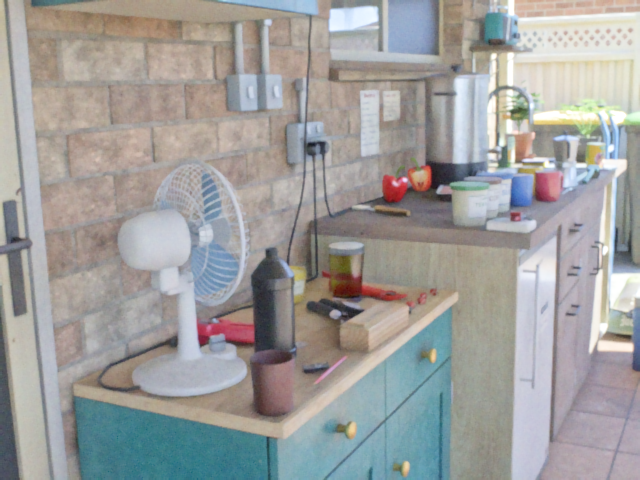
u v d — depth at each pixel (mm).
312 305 1877
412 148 3012
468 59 3565
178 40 1712
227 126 1895
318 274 2279
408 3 3128
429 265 2118
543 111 6272
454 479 2201
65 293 1462
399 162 2895
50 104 1396
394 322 1685
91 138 1493
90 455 1476
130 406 1404
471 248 2056
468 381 2128
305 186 2264
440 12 3448
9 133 1322
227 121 1898
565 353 2743
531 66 6251
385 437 1700
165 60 1673
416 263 2134
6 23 1305
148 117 1635
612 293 4807
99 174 1525
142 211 1646
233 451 1316
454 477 2200
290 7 1581
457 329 2115
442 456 2071
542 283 2325
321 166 2342
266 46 1978
